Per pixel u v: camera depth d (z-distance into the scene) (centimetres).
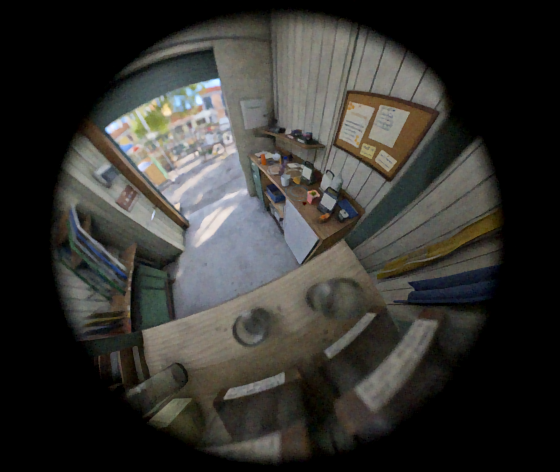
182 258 156.5
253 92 71.5
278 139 131.4
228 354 16.8
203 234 179.0
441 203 23.2
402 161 32.8
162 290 111.3
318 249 91.9
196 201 227.0
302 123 80.1
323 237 70.2
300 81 47.7
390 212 14.6
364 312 20.3
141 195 87.3
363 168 58.5
